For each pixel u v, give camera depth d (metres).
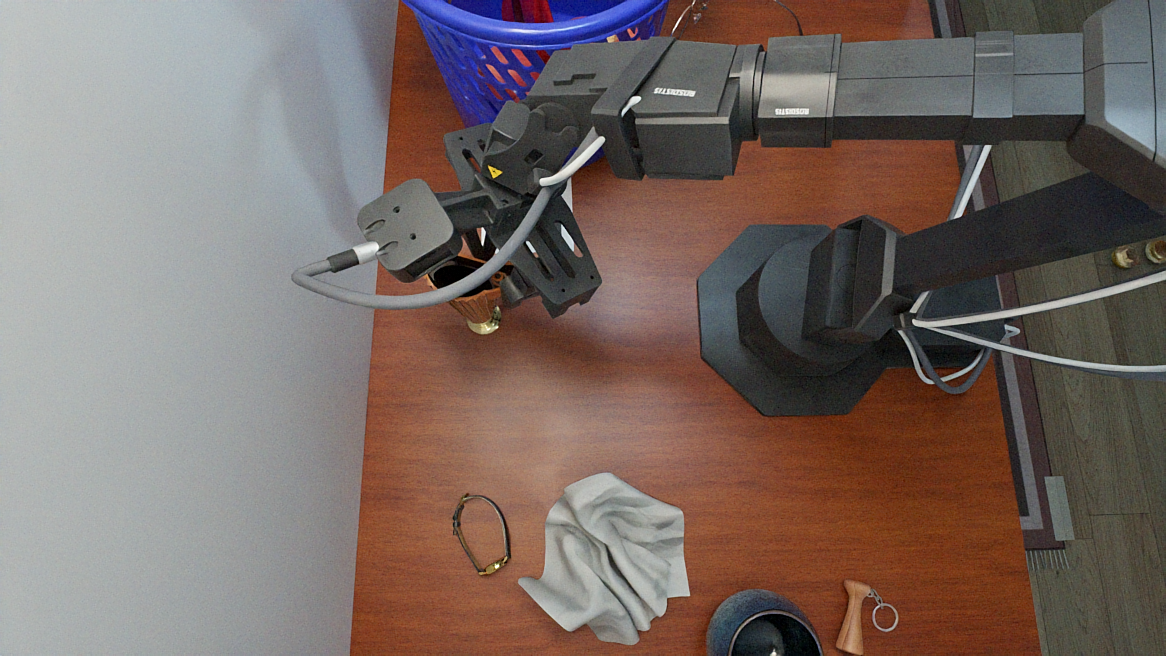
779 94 0.290
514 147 0.350
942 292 0.609
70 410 0.249
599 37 0.440
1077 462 1.430
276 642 0.423
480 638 0.569
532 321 0.646
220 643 0.355
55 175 0.243
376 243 0.354
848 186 0.695
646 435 0.620
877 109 0.275
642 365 0.637
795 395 0.625
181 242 0.323
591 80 0.320
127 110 0.283
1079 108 0.248
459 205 0.372
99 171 0.266
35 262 0.233
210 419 0.349
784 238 0.667
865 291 0.483
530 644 0.569
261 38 0.409
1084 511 1.402
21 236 0.227
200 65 0.340
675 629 0.576
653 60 0.307
